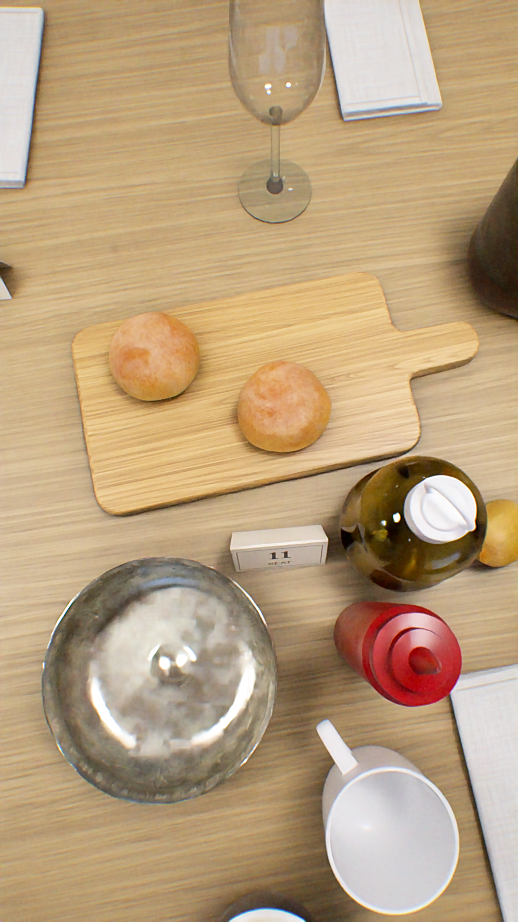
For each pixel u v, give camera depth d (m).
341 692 0.473
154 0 0.611
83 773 0.412
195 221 0.559
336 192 0.565
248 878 0.446
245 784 0.459
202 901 0.443
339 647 0.446
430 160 0.572
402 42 0.585
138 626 0.482
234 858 0.449
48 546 0.497
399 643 0.309
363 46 0.584
